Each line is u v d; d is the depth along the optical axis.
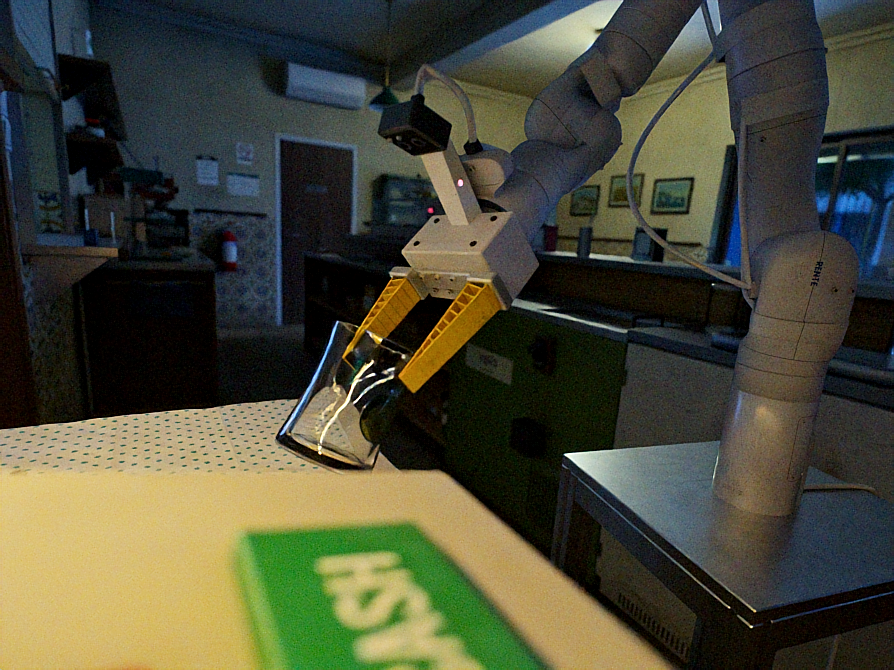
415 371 0.395
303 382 3.756
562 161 0.505
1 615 0.092
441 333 0.399
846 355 1.114
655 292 2.051
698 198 5.428
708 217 5.343
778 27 0.522
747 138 0.559
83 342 2.507
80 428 0.553
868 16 3.858
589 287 2.358
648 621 1.507
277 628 0.094
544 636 0.122
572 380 1.706
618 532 0.621
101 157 3.007
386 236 4.255
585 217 6.840
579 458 0.727
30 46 1.665
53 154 2.182
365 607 0.105
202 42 4.819
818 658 1.078
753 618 0.441
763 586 0.472
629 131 6.146
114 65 4.533
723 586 0.470
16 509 0.123
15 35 1.456
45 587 0.101
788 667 1.131
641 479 0.674
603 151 0.529
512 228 0.438
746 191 0.578
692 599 0.509
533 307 1.949
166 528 0.130
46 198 2.202
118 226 2.859
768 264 0.560
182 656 0.093
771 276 0.558
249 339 5.008
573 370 1.699
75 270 1.647
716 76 5.155
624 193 6.248
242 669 0.093
